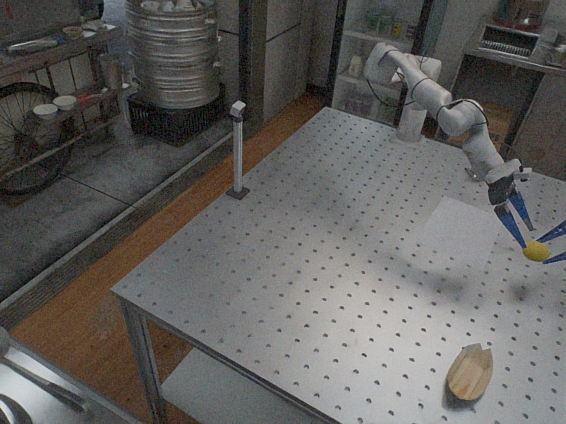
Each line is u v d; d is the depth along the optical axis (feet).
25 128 8.489
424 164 5.636
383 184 5.233
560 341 3.678
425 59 5.329
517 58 8.790
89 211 8.607
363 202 4.938
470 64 10.847
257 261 4.131
